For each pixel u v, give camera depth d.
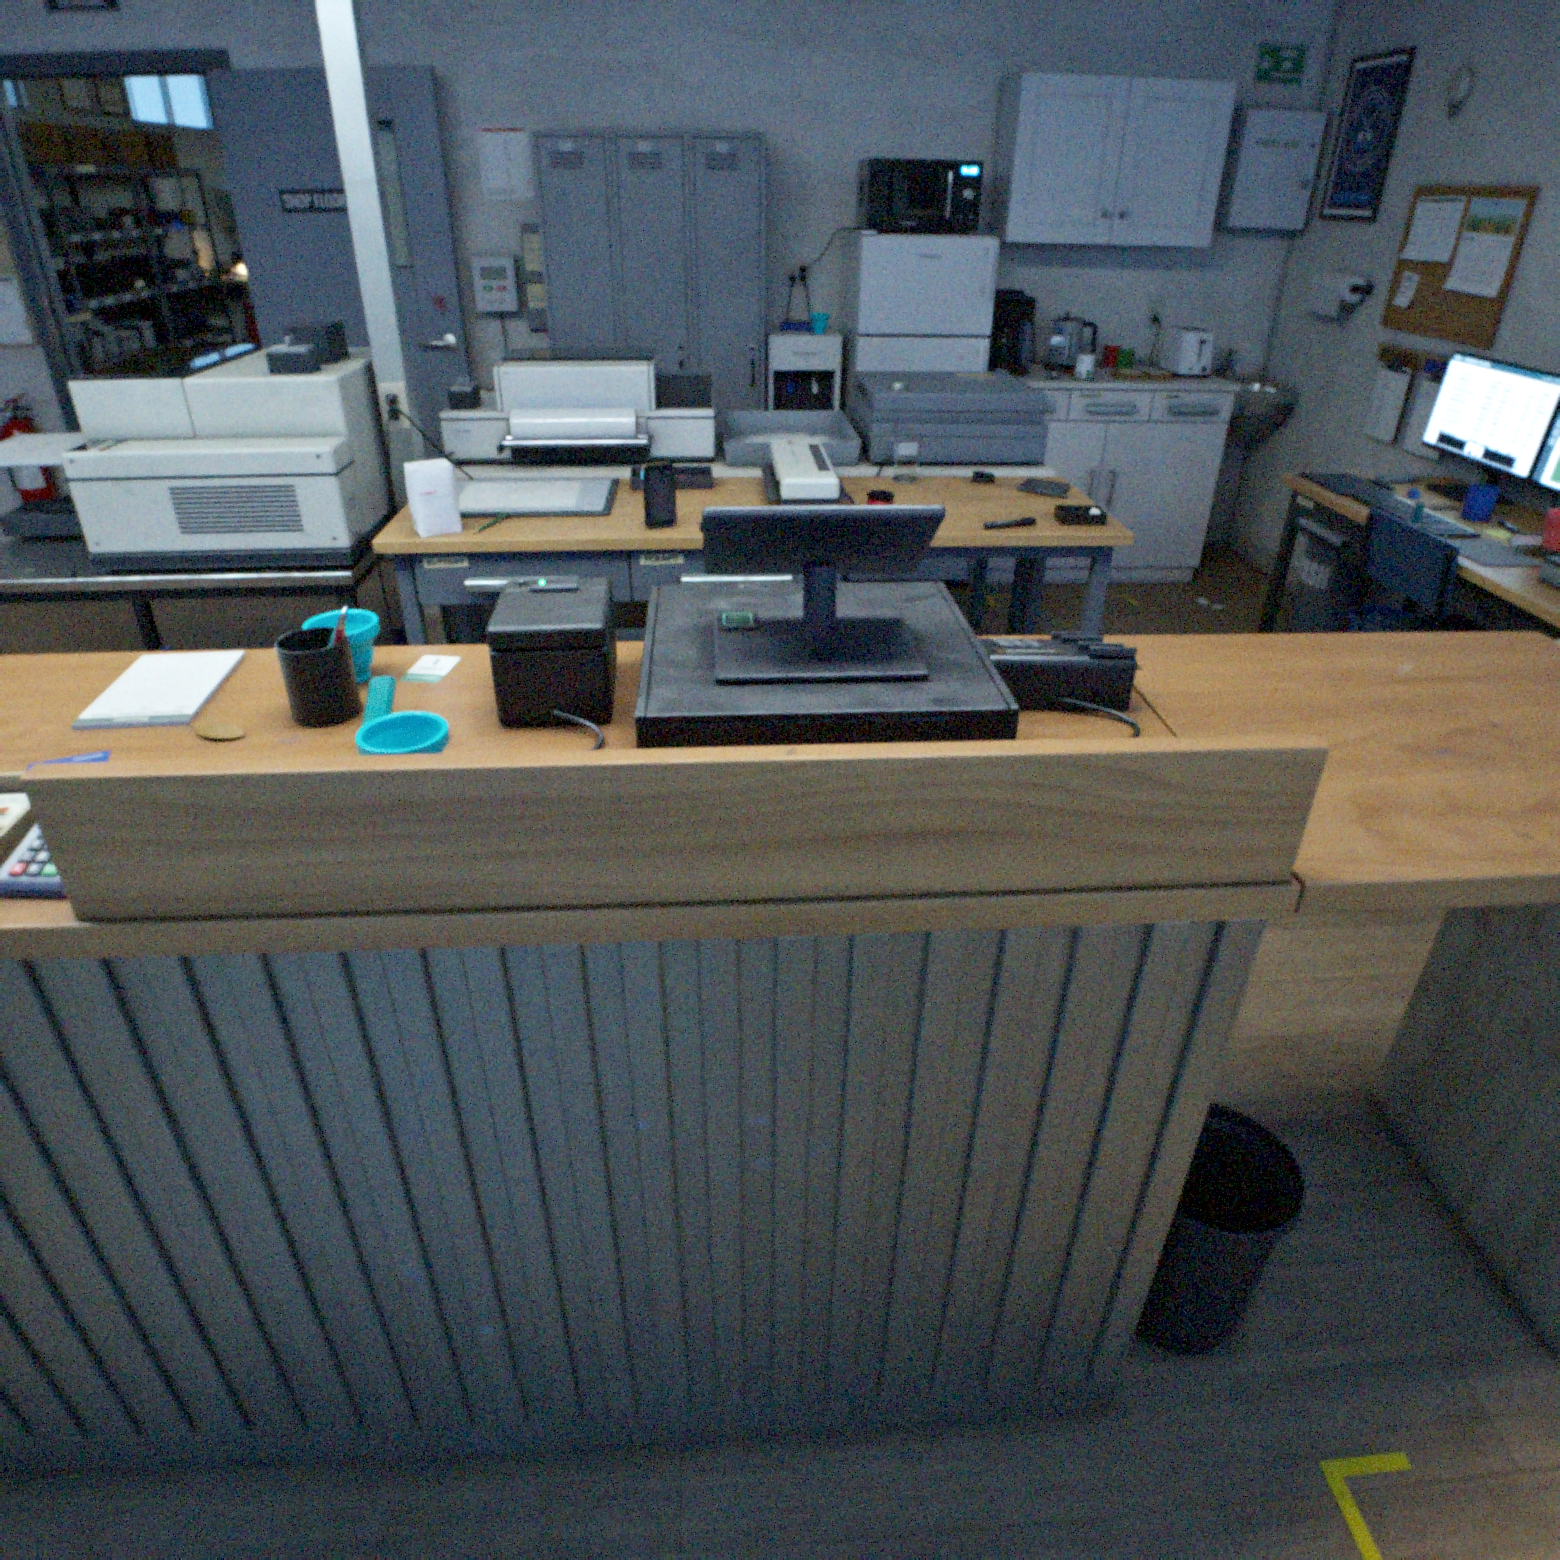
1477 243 3.470
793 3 4.058
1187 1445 1.470
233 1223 1.164
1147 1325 1.588
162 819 0.870
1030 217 4.253
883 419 2.948
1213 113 4.100
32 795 0.850
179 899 0.912
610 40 4.077
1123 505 4.592
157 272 7.826
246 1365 1.284
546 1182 1.163
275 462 2.400
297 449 2.392
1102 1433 1.486
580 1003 1.018
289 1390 1.333
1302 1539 1.358
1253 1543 1.355
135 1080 1.029
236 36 3.969
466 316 4.555
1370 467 4.136
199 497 2.424
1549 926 1.590
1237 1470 1.438
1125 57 4.227
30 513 2.731
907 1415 1.469
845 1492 1.414
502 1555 1.337
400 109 4.016
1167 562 4.743
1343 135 4.192
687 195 3.990
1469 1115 1.773
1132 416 4.396
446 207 4.190
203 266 9.572
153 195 8.666
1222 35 4.206
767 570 1.231
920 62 4.191
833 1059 1.097
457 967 1.000
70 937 0.915
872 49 4.157
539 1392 1.375
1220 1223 1.680
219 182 9.891
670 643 1.235
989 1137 1.160
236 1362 1.299
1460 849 1.045
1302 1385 1.546
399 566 2.381
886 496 2.392
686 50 4.114
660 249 4.079
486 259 4.350
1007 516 2.546
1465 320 3.550
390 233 2.543
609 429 2.815
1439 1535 1.358
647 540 2.359
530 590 1.293
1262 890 0.985
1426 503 3.260
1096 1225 1.257
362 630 1.316
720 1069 1.076
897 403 2.928
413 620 2.449
